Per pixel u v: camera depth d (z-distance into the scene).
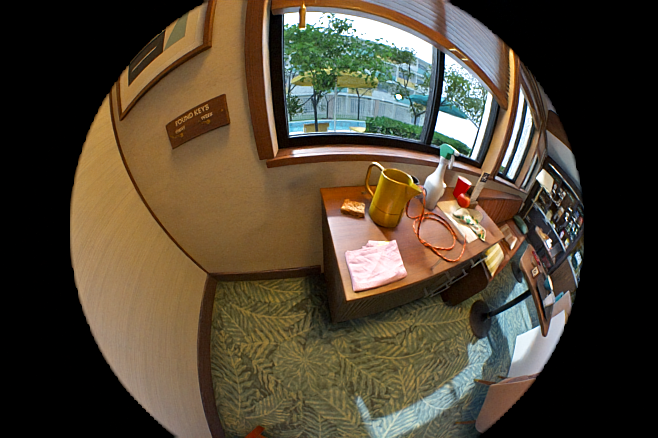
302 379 0.589
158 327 0.288
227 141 0.363
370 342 0.768
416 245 0.378
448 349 0.603
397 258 0.322
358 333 0.819
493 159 0.527
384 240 0.393
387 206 0.380
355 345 0.761
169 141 0.261
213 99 0.231
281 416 0.353
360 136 0.528
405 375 0.553
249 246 0.776
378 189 0.387
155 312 0.314
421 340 0.718
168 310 0.419
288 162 0.450
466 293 0.666
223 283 1.029
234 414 0.266
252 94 0.268
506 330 0.438
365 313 0.699
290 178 0.527
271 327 0.834
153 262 0.405
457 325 0.720
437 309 0.862
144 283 0.303
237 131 0.350
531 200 0.959
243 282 1.058
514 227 0.902
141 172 0.261
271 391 0.496
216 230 0.639
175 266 0.588
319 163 0.502
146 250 0.364
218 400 0.315
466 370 0.398
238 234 0.691
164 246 0.516
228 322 0.807
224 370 0.529
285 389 0.522
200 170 0.401
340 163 0.514
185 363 0.330
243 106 0.295
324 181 0.562
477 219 0.438
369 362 0.667
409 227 0.428
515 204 0.797
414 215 0.469
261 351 0.700
